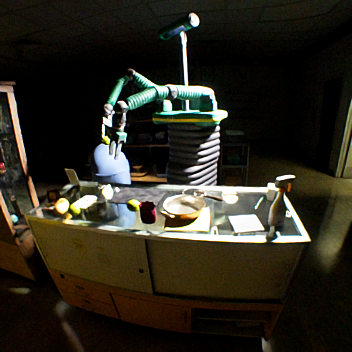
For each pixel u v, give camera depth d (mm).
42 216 1039
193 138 1435
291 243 733
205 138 1452
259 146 6408
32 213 1072
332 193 2944
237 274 876
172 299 1008
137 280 1015
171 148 1609
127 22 3101
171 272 957
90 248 1006
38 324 1251
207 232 1874
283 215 806
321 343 1043
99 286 1120
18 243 1417
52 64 5132
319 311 1210
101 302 1197
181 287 985
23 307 1378
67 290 1258
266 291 882
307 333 1092
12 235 1381
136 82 1449
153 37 4109
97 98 8185
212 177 1697
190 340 1154
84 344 1130
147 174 2929
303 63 4817
